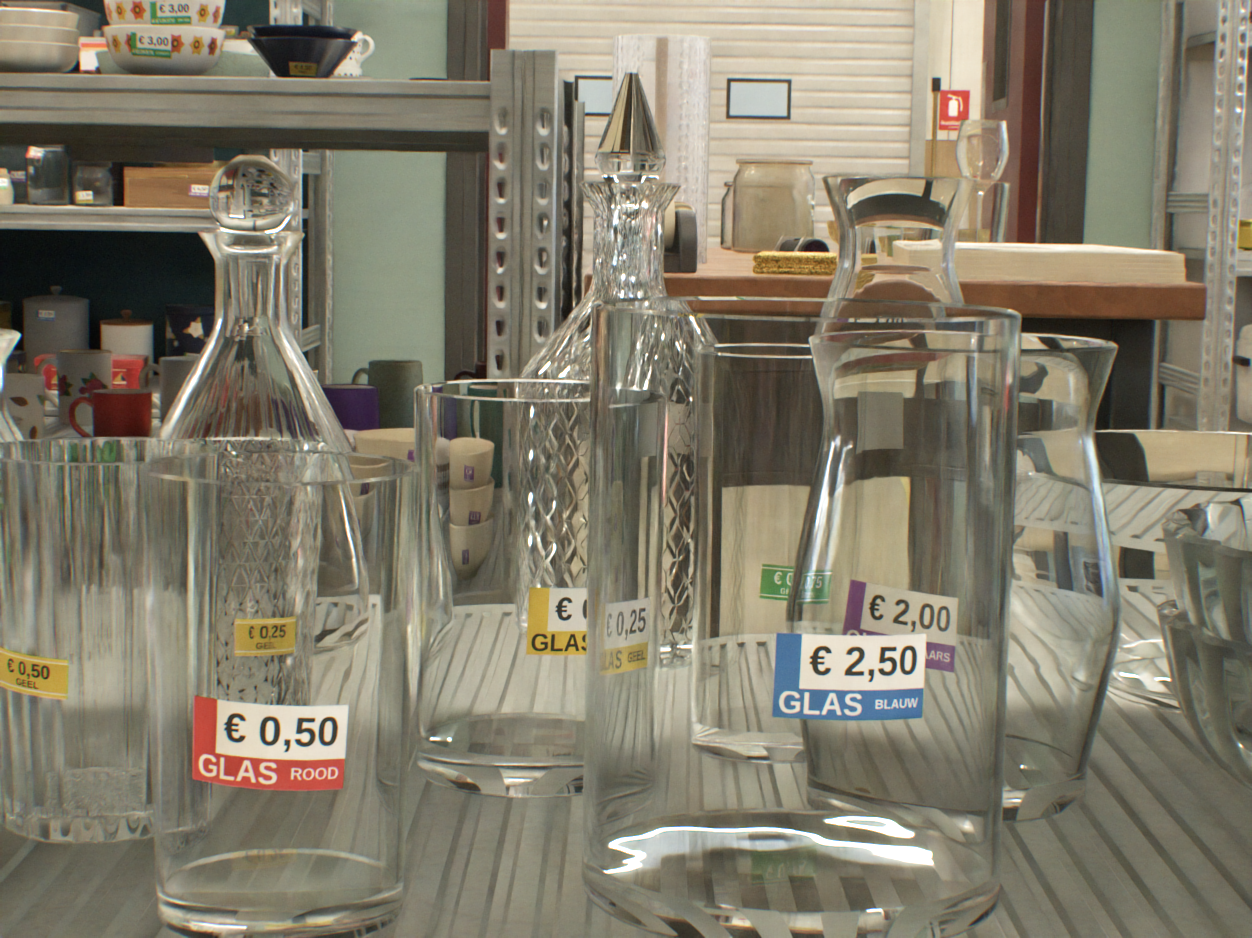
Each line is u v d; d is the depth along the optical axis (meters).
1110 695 0.917
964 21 11.306
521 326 2.211
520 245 2.200
